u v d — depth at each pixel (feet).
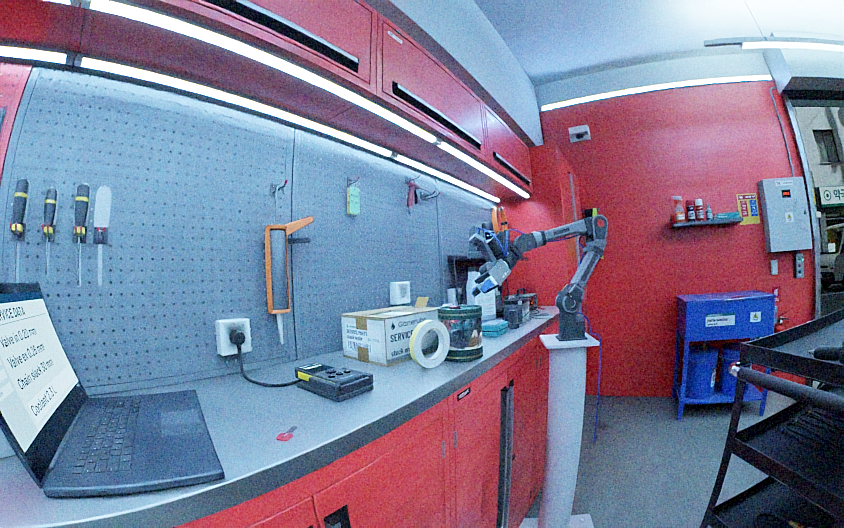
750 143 5.986
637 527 3.159
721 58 6.188
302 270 3.038
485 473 2.769
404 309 3.322
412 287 4.479
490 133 4.978
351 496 1.433
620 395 8.268
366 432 1.567
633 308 8.229
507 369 3.288
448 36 4.822
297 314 2.951
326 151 3.351
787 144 5.187
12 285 0.737
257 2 1.694
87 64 1.245
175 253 2.036
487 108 4.993
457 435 2.357
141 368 1.718
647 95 7.804
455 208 5.641
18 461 0.447
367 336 2.843
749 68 5.642
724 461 1.698
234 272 2.453
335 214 3.428
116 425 1.035
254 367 2.518
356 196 3.585
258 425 1.467
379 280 3.942
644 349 7.965
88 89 1.344
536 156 6.762
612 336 8.552
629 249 8.343
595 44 7.323
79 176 1.387
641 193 8.115
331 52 2.361
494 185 6.065
